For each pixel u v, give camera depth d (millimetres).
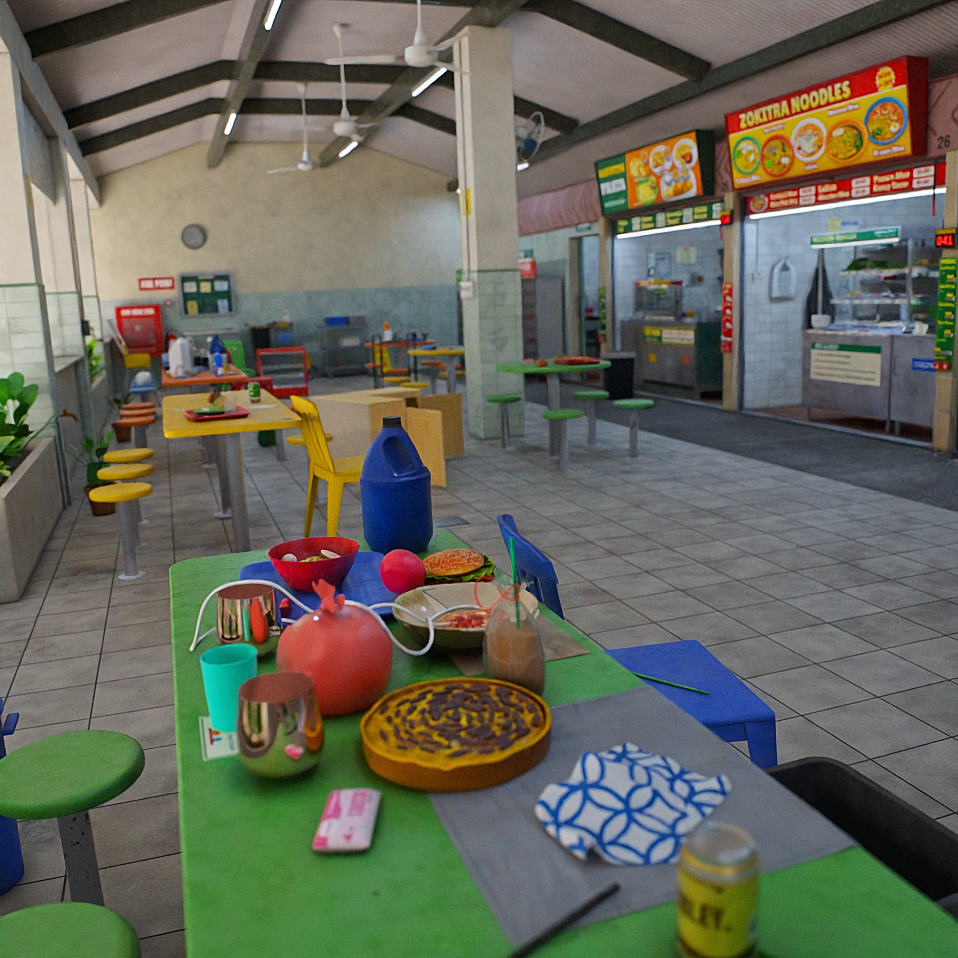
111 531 5446
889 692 2887
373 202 15702
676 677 2044
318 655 1207
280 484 6649
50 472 5674
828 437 7669
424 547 2012
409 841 941
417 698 1192
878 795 1439
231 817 997
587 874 873
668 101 9085
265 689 1117
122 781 1684
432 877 880
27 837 2271
